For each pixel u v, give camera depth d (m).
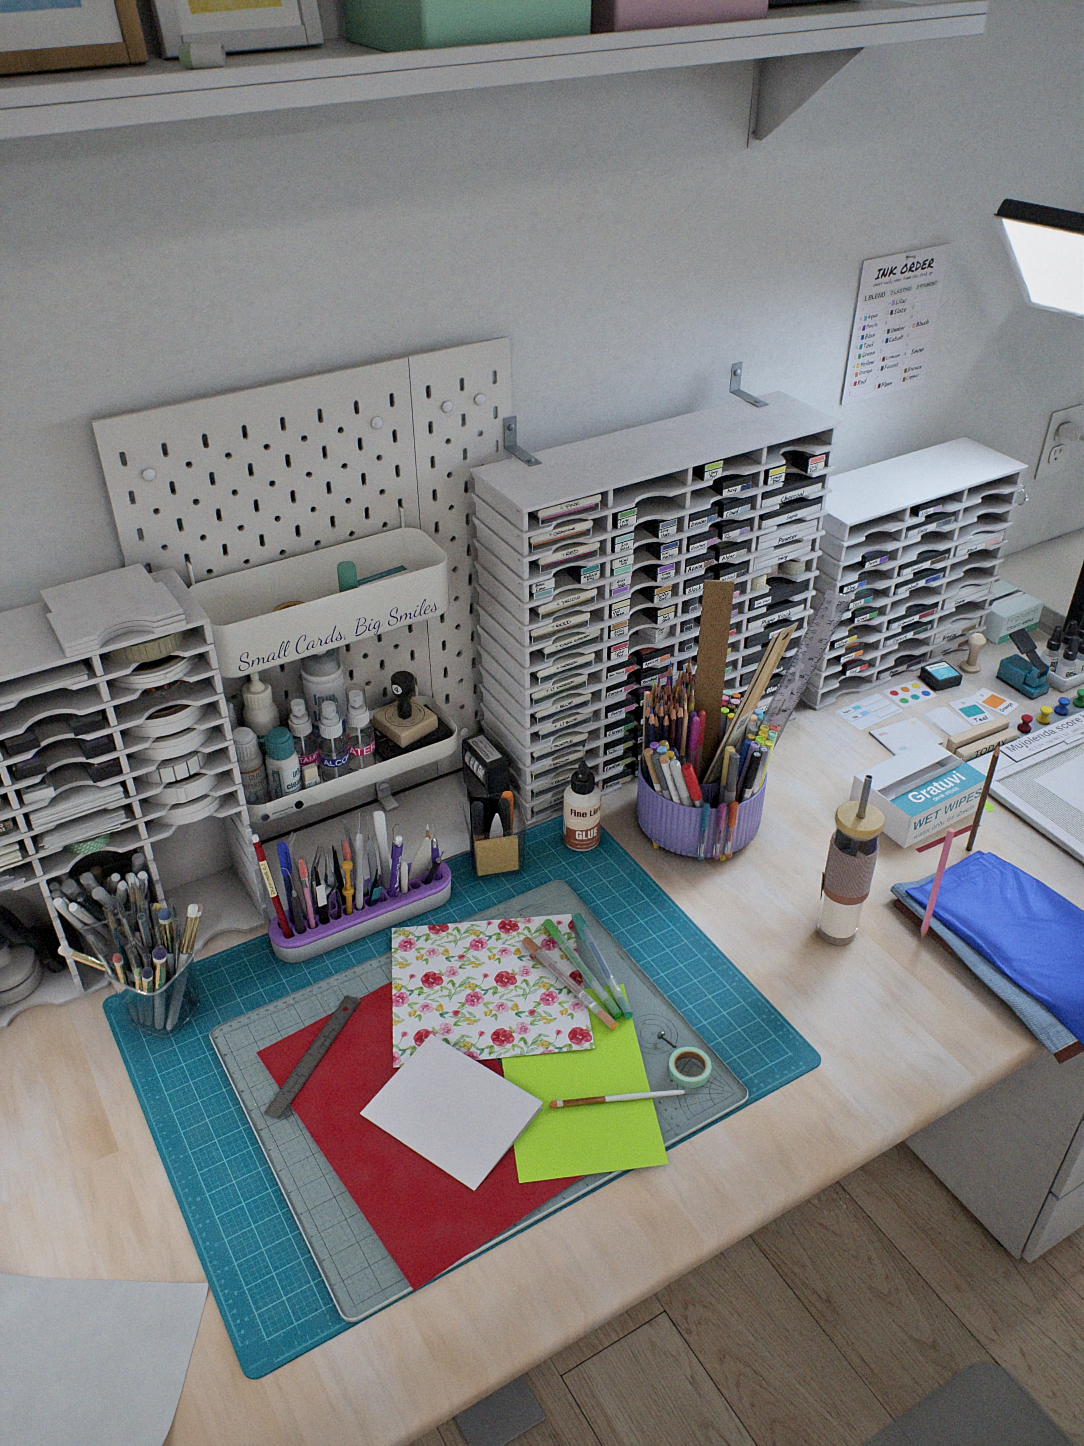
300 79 0.886
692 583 1.425
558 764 1.476
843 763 1.593
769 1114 1.162
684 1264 1.061
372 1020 1.244
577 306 1.334
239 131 1.060
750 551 1.452
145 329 1.107
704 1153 1.128
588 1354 1.714
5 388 1.071
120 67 0.935
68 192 1.016
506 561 1.312
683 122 1.283
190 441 1.159
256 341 1.167
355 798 1.514
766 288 1.460
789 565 1.519
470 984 1.281
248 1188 1.097
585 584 1.337
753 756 1.361
